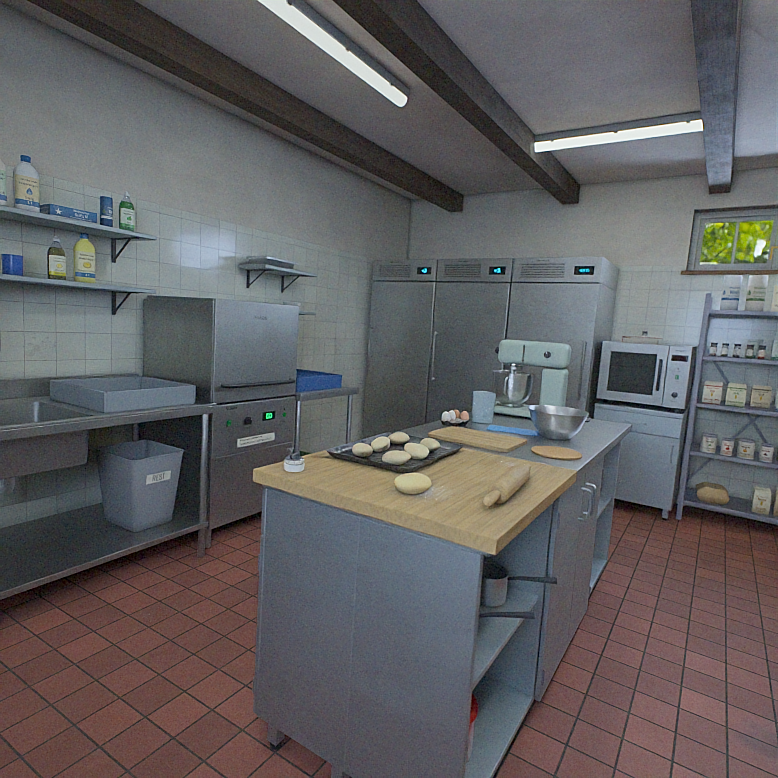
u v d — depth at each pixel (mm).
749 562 3373
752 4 2136
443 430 2277
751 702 2055
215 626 2298
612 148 3791
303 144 4127
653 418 3991
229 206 3680
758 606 2811
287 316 3294
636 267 4542
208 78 2731
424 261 4815
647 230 4482
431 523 1260
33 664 1999
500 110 3079
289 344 3338
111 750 1637
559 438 2316
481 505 1389
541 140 3602
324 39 2424
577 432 2329
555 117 3313
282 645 1589
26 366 2730
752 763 1760
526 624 1810
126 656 2071
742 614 2715
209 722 1766
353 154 3791
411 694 1347
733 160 3812
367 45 2604
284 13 2224
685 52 2502
